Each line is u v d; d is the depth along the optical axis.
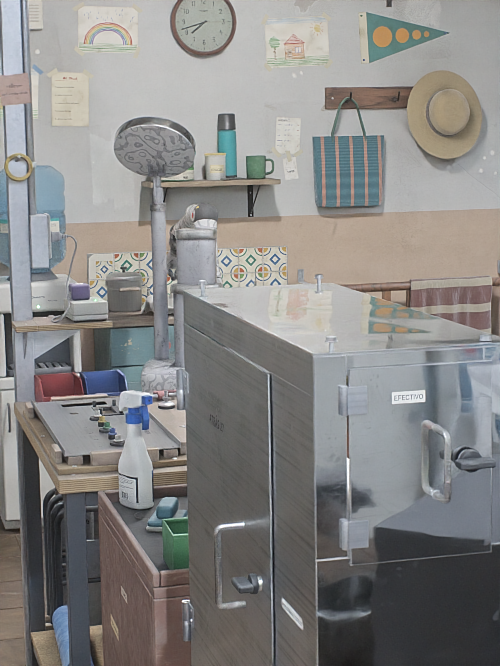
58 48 5.822
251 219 6.115
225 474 1.871
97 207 5.943
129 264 5.998
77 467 3.032
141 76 5.920
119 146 5.076
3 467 5.563
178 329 5.054
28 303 3.825
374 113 6.192
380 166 6.163
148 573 2.383
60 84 5.839
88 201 5.931
